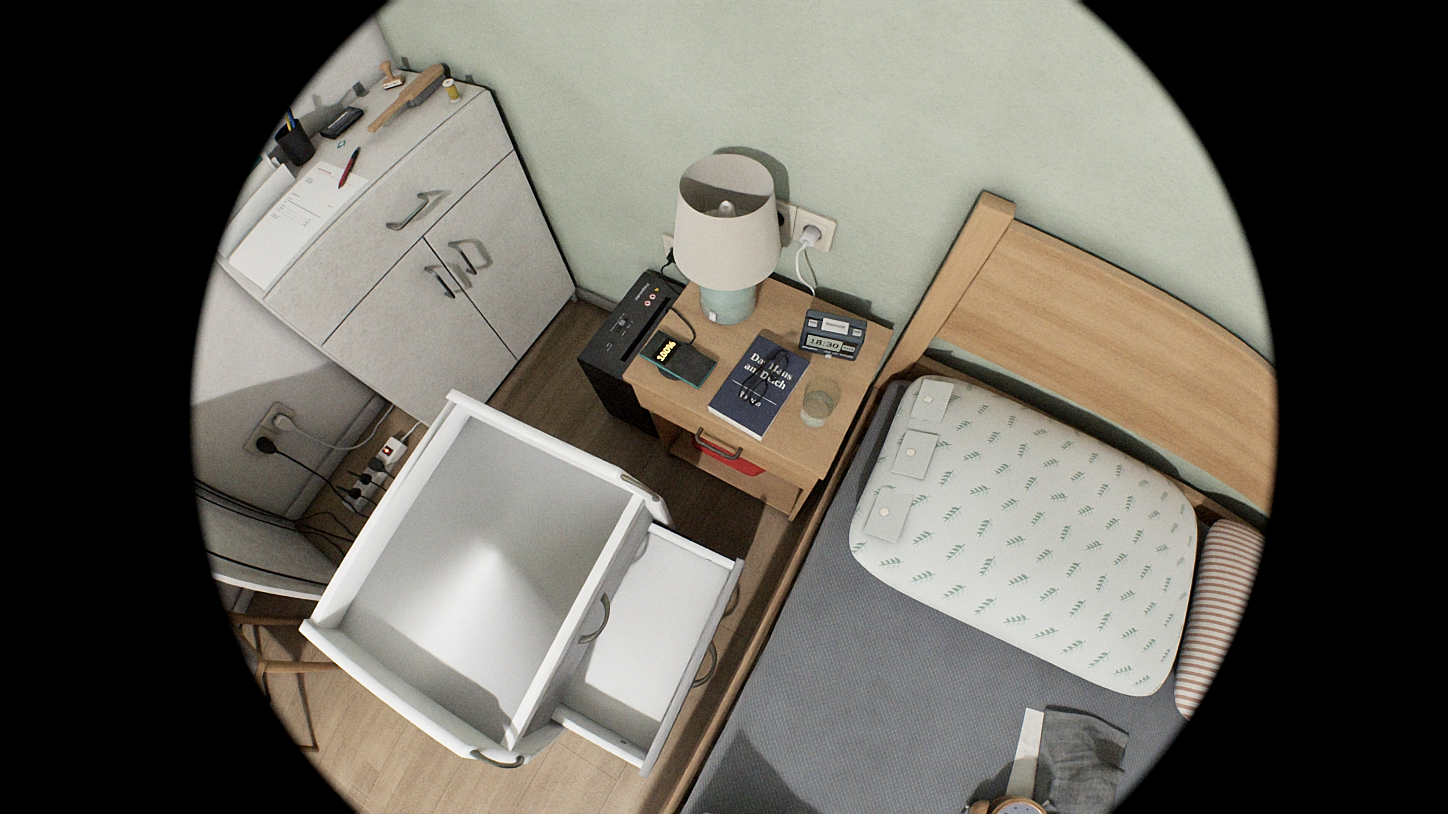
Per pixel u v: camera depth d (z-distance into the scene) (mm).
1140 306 643
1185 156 473
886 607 840
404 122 929
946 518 764
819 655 809
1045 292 719
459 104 946
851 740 754
